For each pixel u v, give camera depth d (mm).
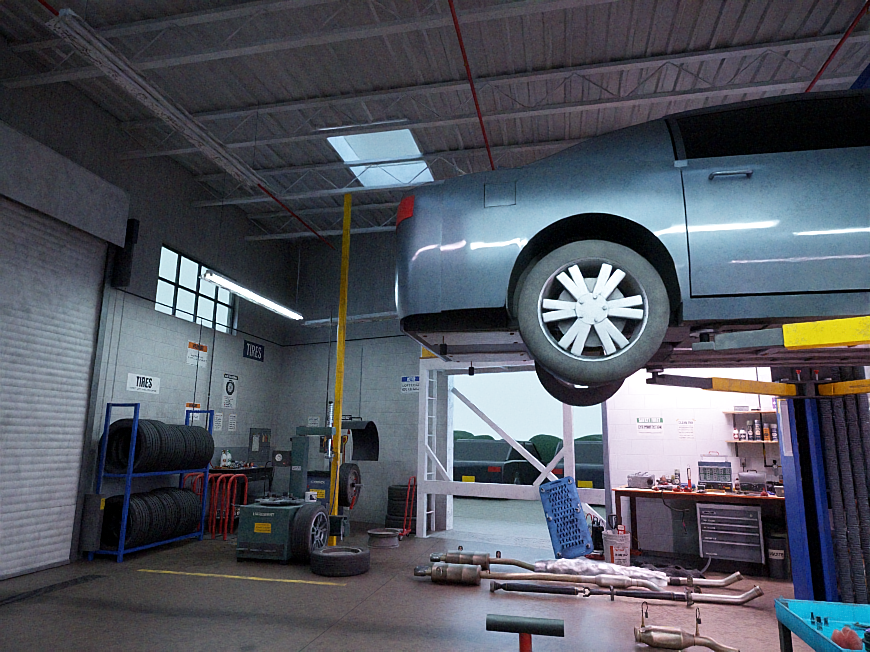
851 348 3402
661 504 7457
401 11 5306
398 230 3072
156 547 7143
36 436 5863
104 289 6745
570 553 6626
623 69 5950
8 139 5442
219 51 5142
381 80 6269
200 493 8363
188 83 6397
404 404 9628
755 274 2479
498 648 3816
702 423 7390
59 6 5255
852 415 4678
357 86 6440
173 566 6104
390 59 5921
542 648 3827
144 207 7576
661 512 7441
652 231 2597
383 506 9479
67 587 5198
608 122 7091
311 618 4398
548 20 5343
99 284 6768
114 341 7002
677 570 5830
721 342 2554
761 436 6868
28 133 5935
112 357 6964
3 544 5465
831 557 4605
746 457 7086
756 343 2467
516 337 3176
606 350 2561
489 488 7778
